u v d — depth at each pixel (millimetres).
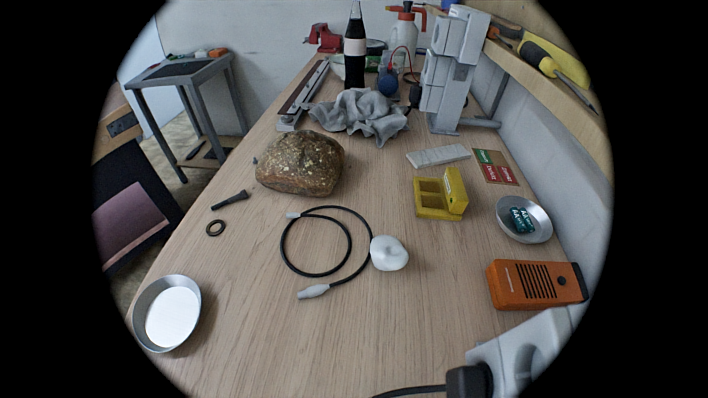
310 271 335
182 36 1356
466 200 373
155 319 269
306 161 401
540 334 122
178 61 1337
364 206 426
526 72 288
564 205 373
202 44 1395
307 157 406
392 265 310
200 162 1616
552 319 116
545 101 251
